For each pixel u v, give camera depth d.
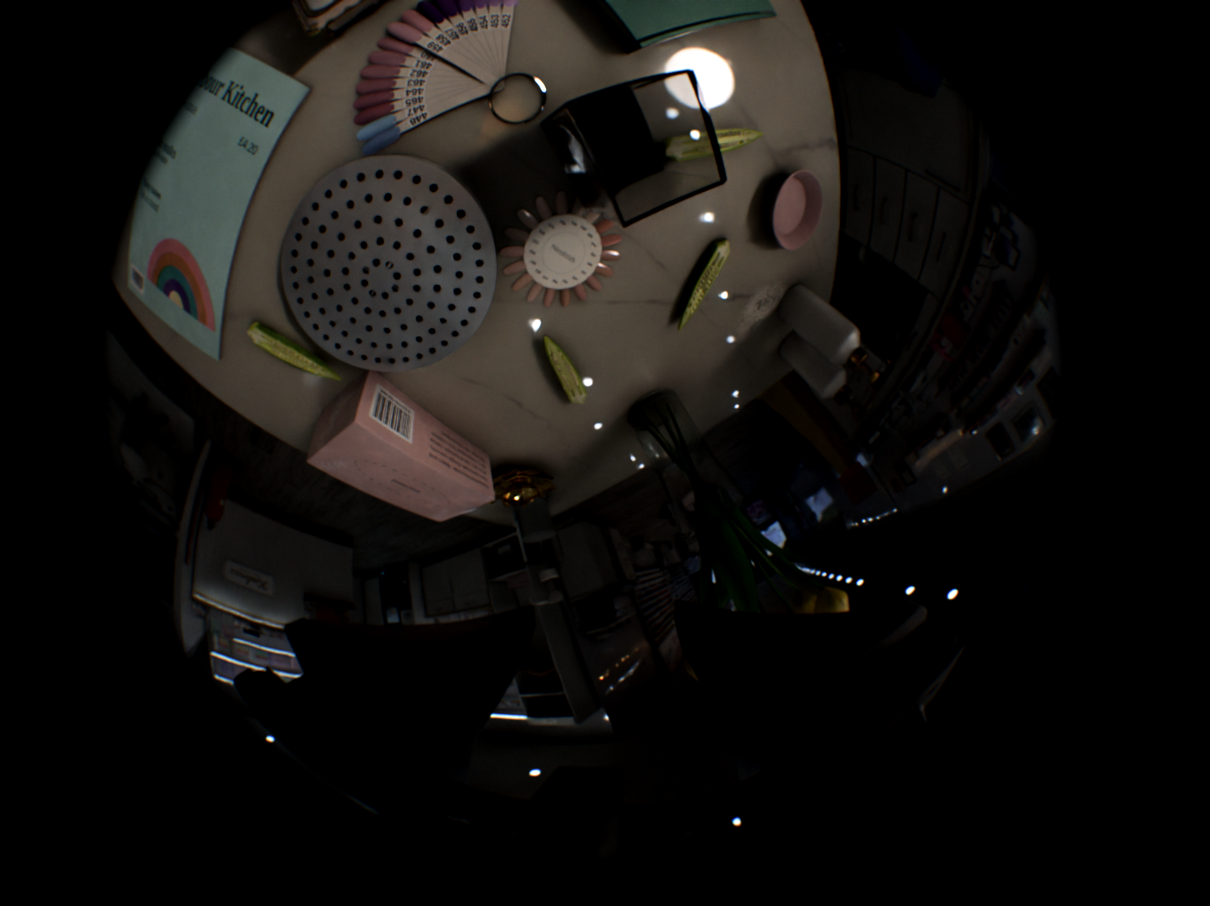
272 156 0.079
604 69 0.126
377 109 0.099
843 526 3.710
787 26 0.076
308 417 0.240
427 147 0.136
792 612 0.203
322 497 1.498
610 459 0.504
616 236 0.227
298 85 0.051
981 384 0.590
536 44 0.102
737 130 0.165
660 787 0.438
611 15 0.086
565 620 2.178
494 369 0.289
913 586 0.878
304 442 0.259
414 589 2.525
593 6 0.081
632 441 0.483
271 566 1.065
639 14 0.081
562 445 0.424
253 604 0.698
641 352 0.339
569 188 0.190
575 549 2.626
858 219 0.987
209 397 0.666
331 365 0.215
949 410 0.954
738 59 0.119
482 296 0.201
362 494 1.607
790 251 0.293
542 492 0.472
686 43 0.110
